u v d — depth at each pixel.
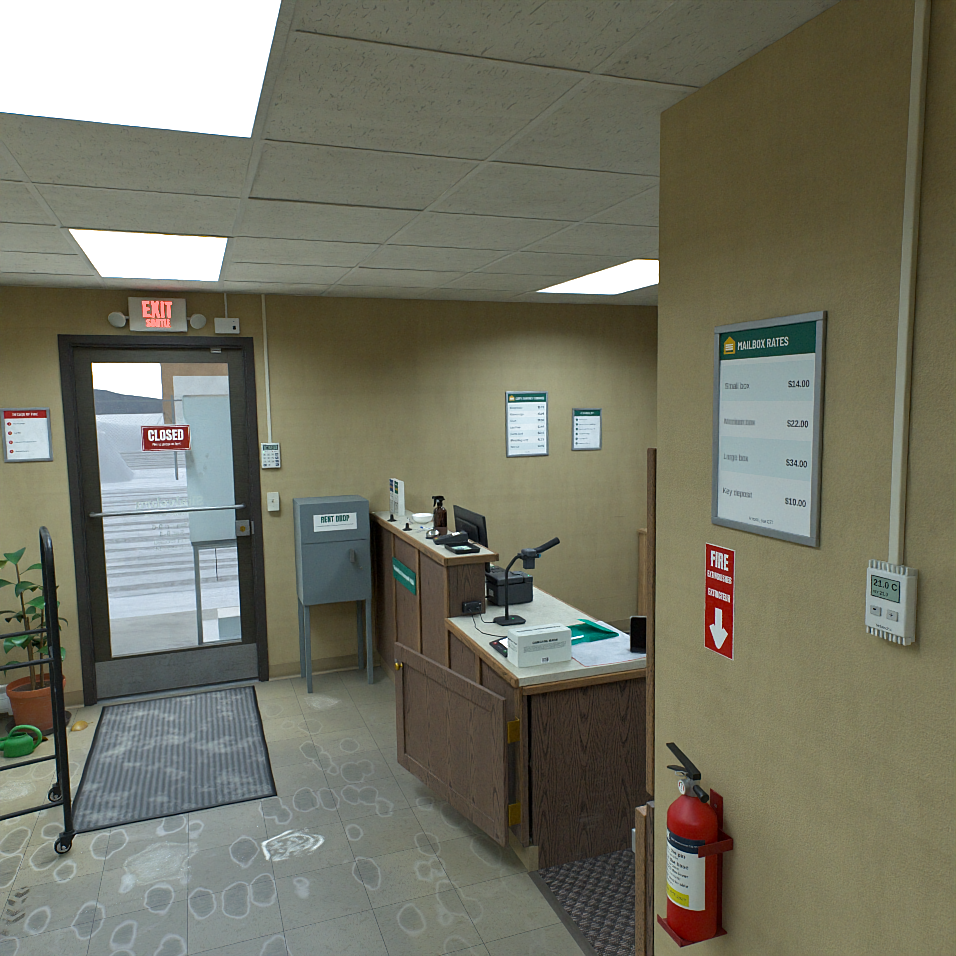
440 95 1.700
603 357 5.640
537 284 4.579
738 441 1.618
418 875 2.958
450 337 5.232
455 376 5.270
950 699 1.199
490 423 5.389
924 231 1.198
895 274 1.250
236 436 4.868
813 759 1.474
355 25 1.381
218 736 4.193
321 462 5.016
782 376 1.489
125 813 3.434
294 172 2.266
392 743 4.082
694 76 1.626
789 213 1.458
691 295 1.748
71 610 4.601
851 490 1.353
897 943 1.320
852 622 1.367
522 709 2.891
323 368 4.964
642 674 3.035
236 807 3.475
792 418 1.470
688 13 1.359
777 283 1.495
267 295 4.806
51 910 2.809
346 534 4.781
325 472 5.031
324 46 1.461
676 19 1.380
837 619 1.399
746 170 1.561
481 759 3.019
